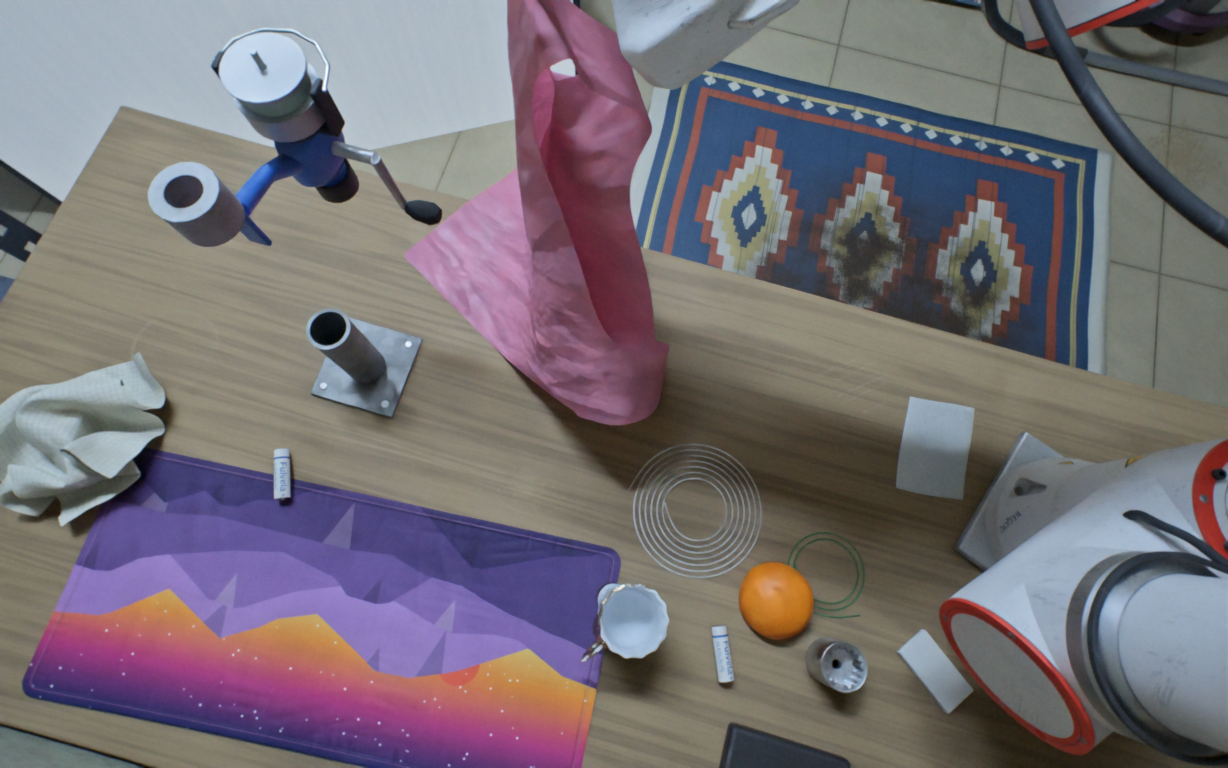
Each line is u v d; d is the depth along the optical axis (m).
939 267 1.713
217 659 0.602
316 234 0.726
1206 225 0.215
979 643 0.479
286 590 0.620
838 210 1.751
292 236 0.725
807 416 0.684
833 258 1.711
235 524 0.635
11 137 1.446
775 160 1.789
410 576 0.627
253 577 0.623
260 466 0.654
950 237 1.739
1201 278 1.731
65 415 0.627
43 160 1.523
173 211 0.369
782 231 1.729
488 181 1.752
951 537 0.654
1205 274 1.735
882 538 0.652
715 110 1.828
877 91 1.869
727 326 0.709
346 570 0.627
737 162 1.783
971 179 1.790
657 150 1.787
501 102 1.732
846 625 0.628
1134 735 0.387
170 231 0.722
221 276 0.709
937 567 0.645
